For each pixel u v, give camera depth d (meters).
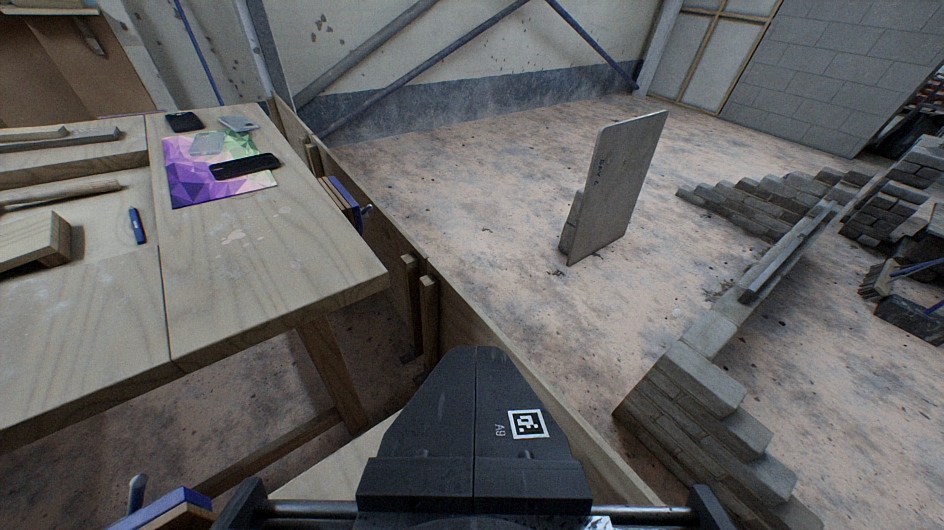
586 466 0.711
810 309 1.821
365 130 2.988
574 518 0.093
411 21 2.589
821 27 3.414
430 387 0.143
